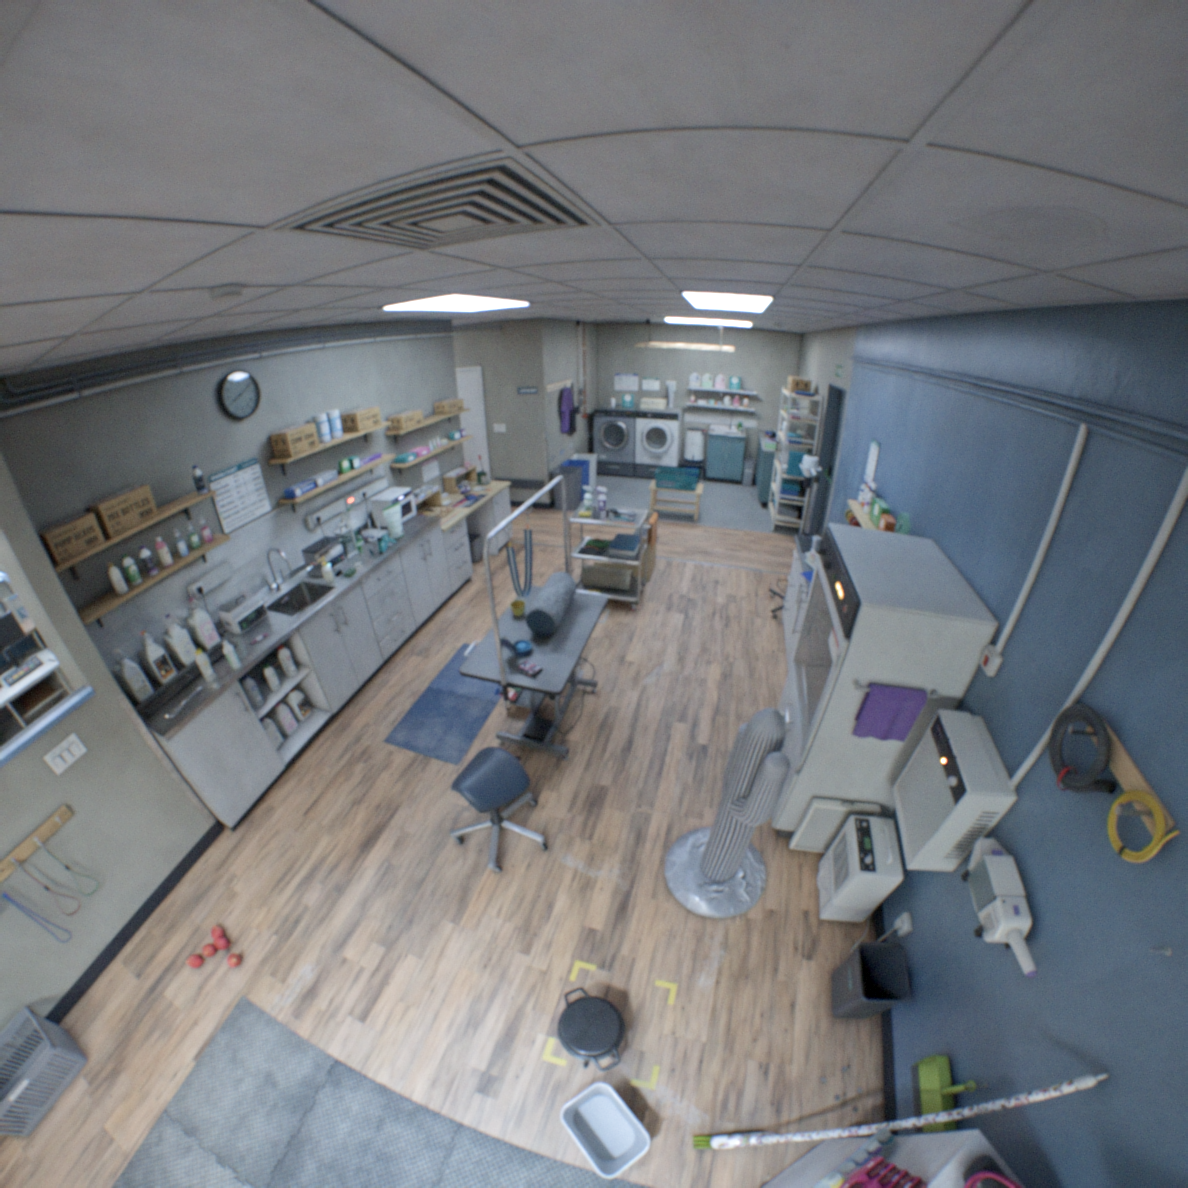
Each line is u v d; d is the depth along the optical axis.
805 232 0.964
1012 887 0.957
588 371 7.555
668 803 2.614
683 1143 1.139
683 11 0.245
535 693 3.316
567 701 3.254
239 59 0.233
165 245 0.618
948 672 1.576
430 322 4.224
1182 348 0.582
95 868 1.464
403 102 0.377
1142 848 0.614
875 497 3.066
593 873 2.239
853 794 2.039
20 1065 0.918
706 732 3.092
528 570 2.590
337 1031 1.453
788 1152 1.061
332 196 0.634
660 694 3.436
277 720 2.789
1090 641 0.921
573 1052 1.310
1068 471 1.028
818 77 0.316
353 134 0.430
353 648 3.244
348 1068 1.321
